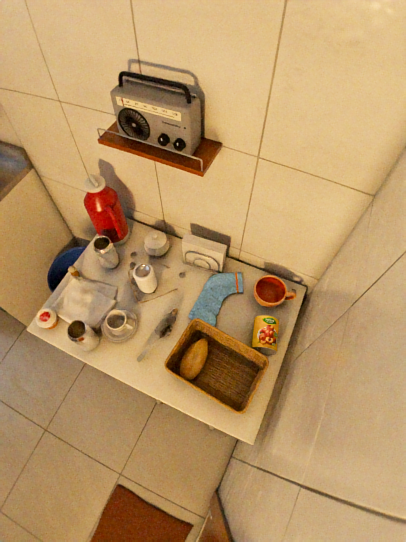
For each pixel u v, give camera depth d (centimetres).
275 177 76.9
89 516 132.4
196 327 97.0
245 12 49.3
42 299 159.2
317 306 87.1
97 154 99.1
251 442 84.8
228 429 86.4
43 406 156.2
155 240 108.3
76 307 102.8
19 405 155.8
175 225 114.4
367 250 58.1
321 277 99.6
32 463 142.4
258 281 102.2
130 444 148.9
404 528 18.2
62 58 72.3
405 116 52.0
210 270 111.1
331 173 69.0
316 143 64.6
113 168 101.7
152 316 102.6
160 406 158.2
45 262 151.2
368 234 61.7
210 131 73.8
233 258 115.7
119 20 58.9
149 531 129.9
